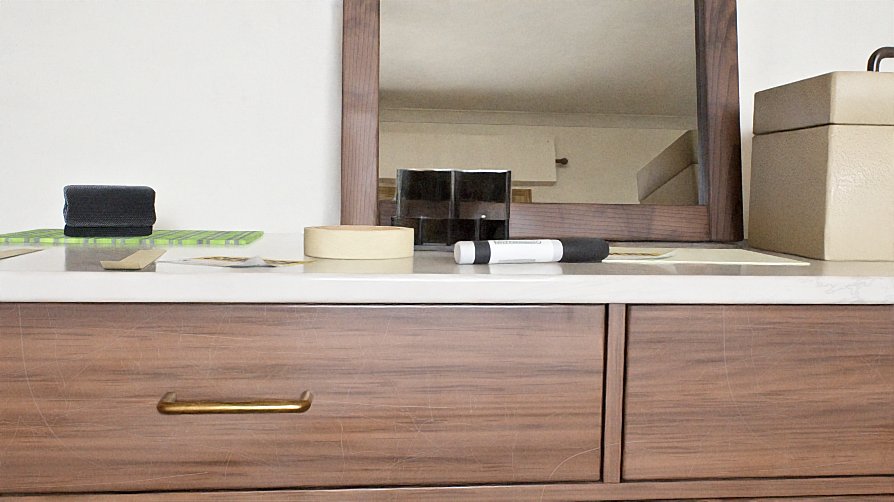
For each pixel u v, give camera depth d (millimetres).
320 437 640
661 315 663
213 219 1109
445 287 624
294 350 633
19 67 1068
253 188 1112
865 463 692
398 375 643
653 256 800
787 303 658
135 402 623
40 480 619
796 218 868
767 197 939
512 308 649
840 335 681
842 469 690
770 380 677
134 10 1079
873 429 691
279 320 630
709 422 674
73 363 615
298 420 637
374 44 1017
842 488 693
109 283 597
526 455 659
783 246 897
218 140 1102
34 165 1079
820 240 817
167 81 1090
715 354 670
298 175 1117
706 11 1070
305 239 760
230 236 946
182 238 899
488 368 651
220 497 636
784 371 678
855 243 809
